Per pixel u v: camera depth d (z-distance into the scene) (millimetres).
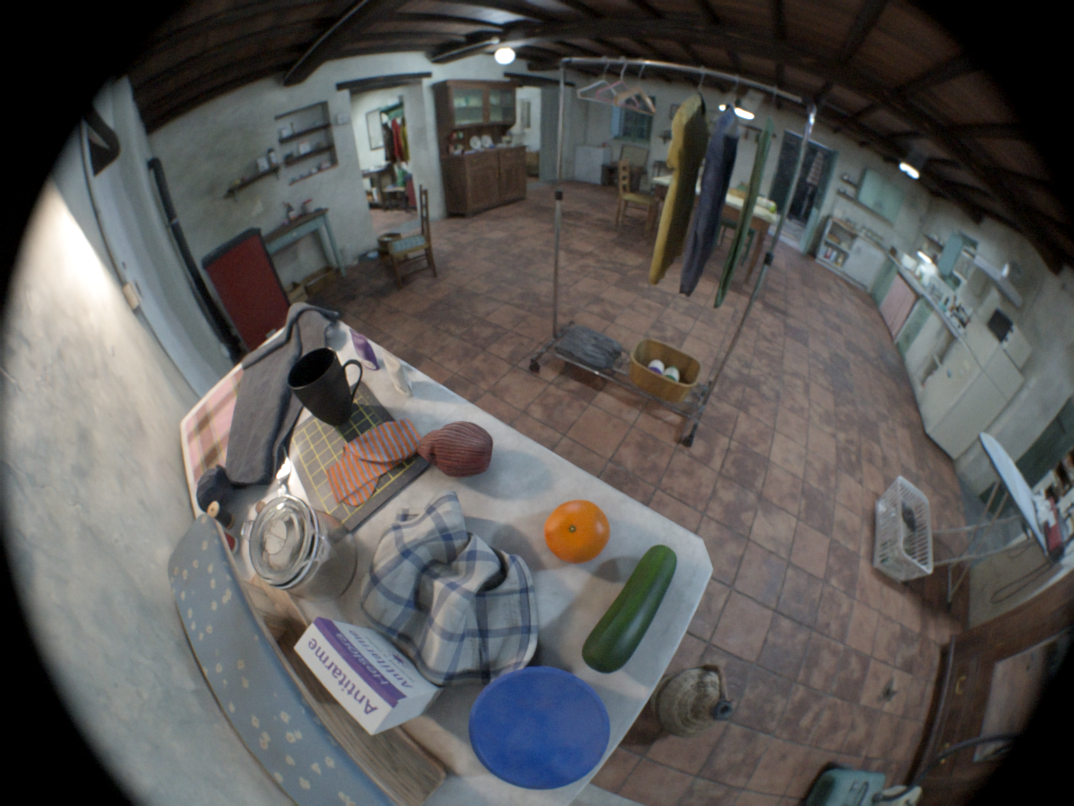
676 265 2881
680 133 637
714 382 1434
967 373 1093
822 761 518
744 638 967
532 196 4482
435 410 467
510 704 206
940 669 520
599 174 5241
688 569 332
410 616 271
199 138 760
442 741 210
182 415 505
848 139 2269
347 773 108
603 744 182
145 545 161
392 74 1847
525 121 5236
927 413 1629
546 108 4066
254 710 116
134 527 153
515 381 1780
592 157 5031
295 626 249
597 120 4647
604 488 397
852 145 2293
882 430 1645
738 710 784
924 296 1862
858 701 653
